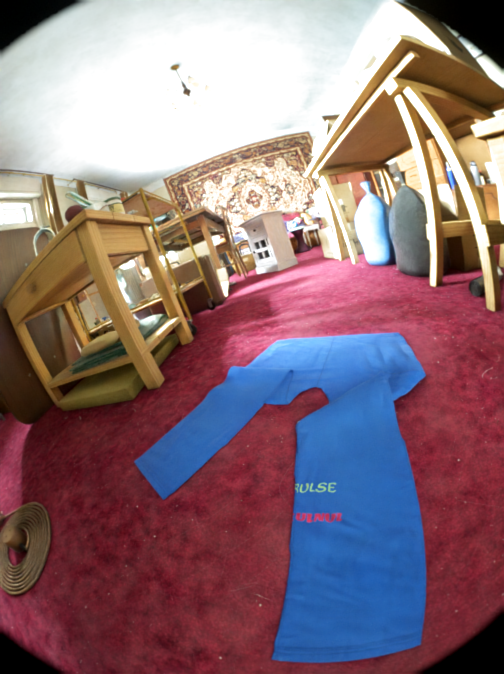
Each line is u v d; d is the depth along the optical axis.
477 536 0.055
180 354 0.807
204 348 0.777
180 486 0.272
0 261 0.512
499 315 0.278
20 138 0.846
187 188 4.569
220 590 0.121
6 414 1.023
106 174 3.131
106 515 0.231
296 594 0.101
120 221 0.567
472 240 0.504
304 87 1.928
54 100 0.692
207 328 1.007
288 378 0.433
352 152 0.893
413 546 0.095
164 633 0.065
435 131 0.216
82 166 2.405
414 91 0.166
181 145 3.318
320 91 2.025
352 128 0.553
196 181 4.485
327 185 1.178
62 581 0.098
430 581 0.051
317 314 0.705
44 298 0.582
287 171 4.197
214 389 0.478
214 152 4.106
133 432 0.435
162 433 0.405
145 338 0.708
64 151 1.732
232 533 0.187
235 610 0.096
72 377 0.646
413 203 0.549
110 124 1.763
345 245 1.594
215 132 3.194
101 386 0.656
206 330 0.982
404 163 1.515
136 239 0.674
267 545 0.163
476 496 0.091
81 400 0.629
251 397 0.415
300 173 4.178
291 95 2.194
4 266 0.540
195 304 1.418
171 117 2.246
